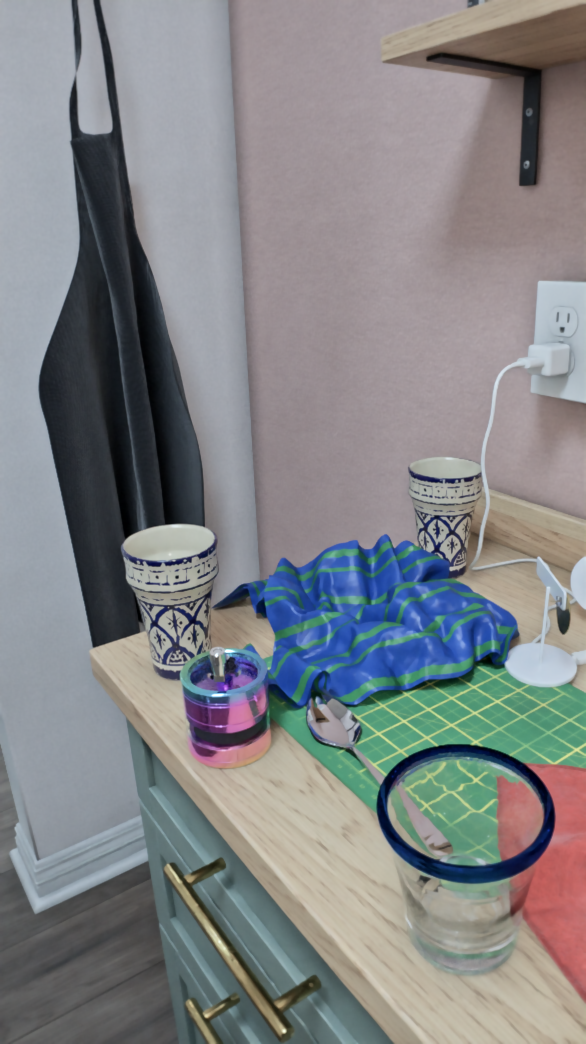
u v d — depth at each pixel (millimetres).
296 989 469
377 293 982
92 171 981
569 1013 344
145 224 1131
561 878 412
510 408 842
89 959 1249
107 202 997
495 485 889
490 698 588
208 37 1100
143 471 1145
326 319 1088
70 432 1022
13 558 1162
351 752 525
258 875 461
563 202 722
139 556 637
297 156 1052
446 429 936
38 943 1281
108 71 974
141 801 753
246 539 1413
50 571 1204
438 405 938
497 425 864
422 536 792
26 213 1029
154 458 1150
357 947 385
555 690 594
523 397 823
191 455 1193
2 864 1455
